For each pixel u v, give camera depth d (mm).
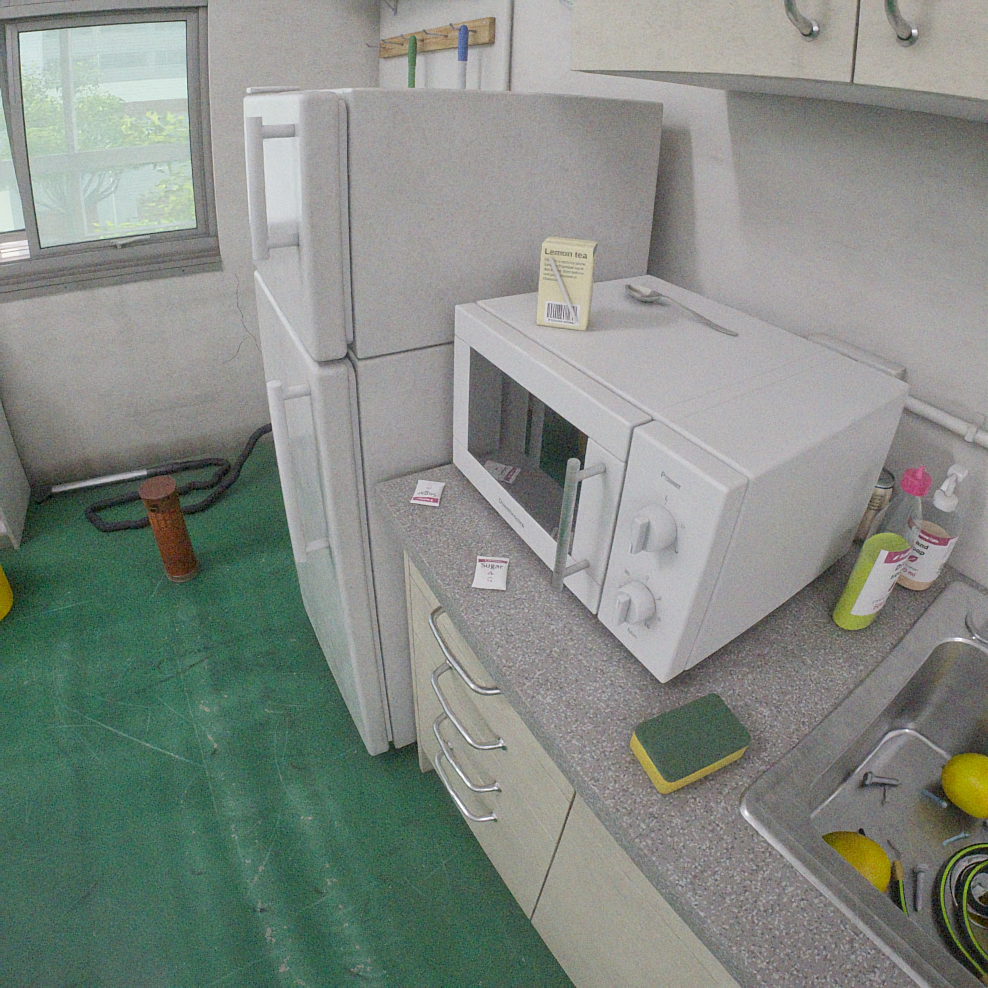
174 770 1082
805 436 495
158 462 2262
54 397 1962
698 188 994
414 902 870
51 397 1956
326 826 1016
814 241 812
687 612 479
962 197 605
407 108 741
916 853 421
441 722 851
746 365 638
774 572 551
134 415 2153
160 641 1443
